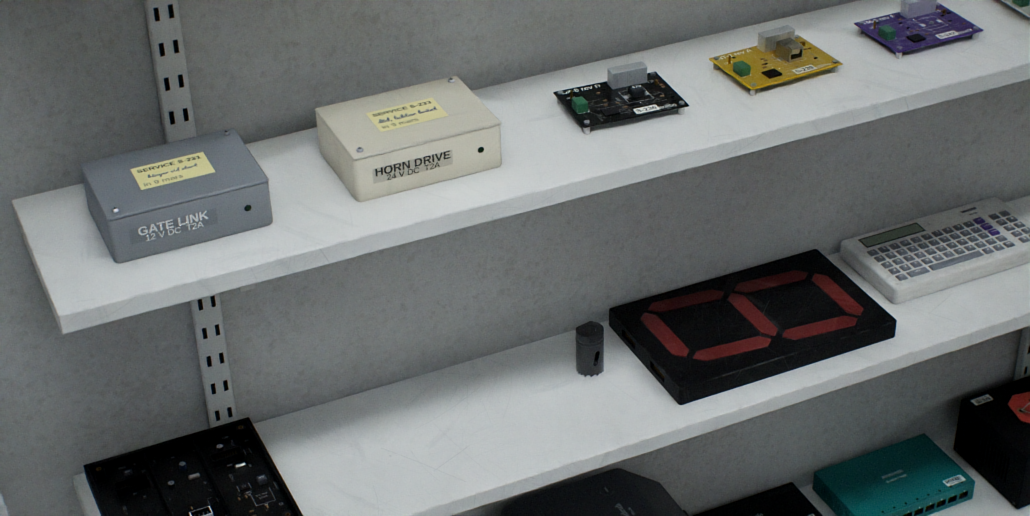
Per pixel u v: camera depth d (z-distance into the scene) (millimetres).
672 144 1447
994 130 1879
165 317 1541
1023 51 1579
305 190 1400
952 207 1911
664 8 1605
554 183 1398
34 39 1357
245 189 1328
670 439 1604
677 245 1762
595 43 1591
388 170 1376
